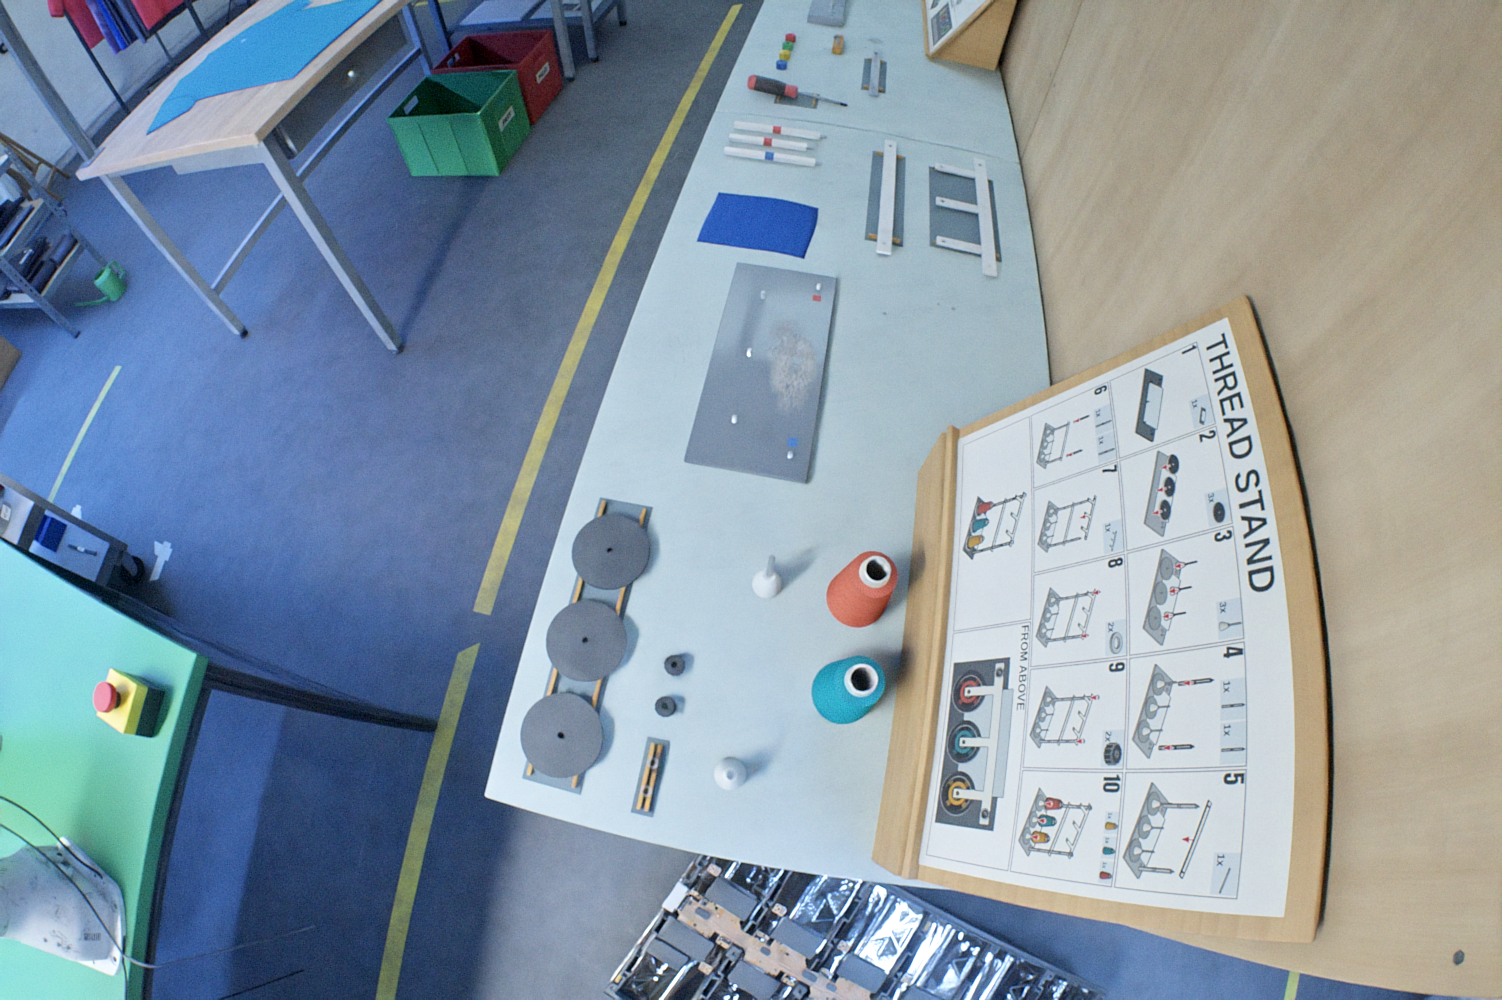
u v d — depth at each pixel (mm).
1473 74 133
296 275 1997
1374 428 255
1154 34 513
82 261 2210
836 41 1176
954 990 1000
